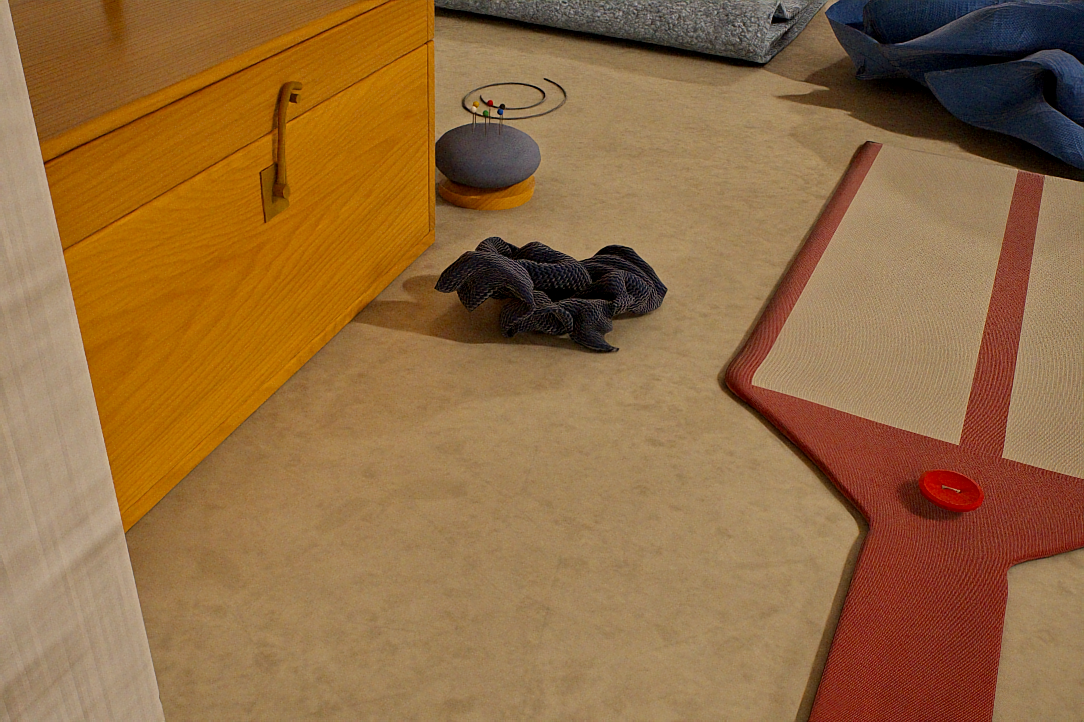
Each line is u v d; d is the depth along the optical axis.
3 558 0.142
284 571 0.371
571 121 0.778
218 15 0.428
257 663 0.336
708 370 0.496
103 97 0.340
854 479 0.426
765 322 0.531
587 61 0.908
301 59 0.422
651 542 0.393
